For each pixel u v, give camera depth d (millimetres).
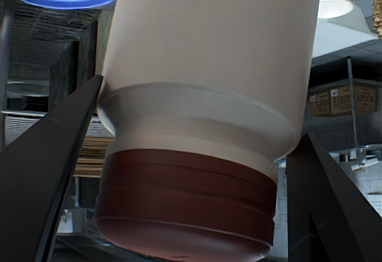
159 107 82
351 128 4909
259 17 89
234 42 84
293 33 95
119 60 86
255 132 87
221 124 83
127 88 82
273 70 88
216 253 76
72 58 1384
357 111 4333
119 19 93
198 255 79
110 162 81
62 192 68
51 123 68
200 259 85
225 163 79
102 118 96
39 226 51
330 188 91
